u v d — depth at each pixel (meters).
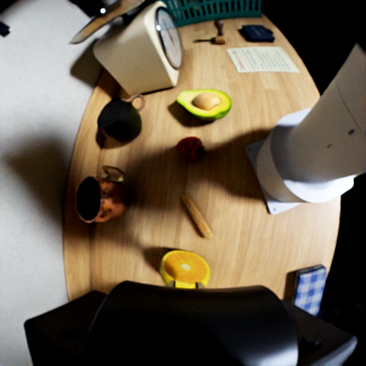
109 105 0.237
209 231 0.205
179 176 0.248
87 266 0.321
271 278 0.161
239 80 0.208
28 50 0.097
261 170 0.166
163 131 0.271
